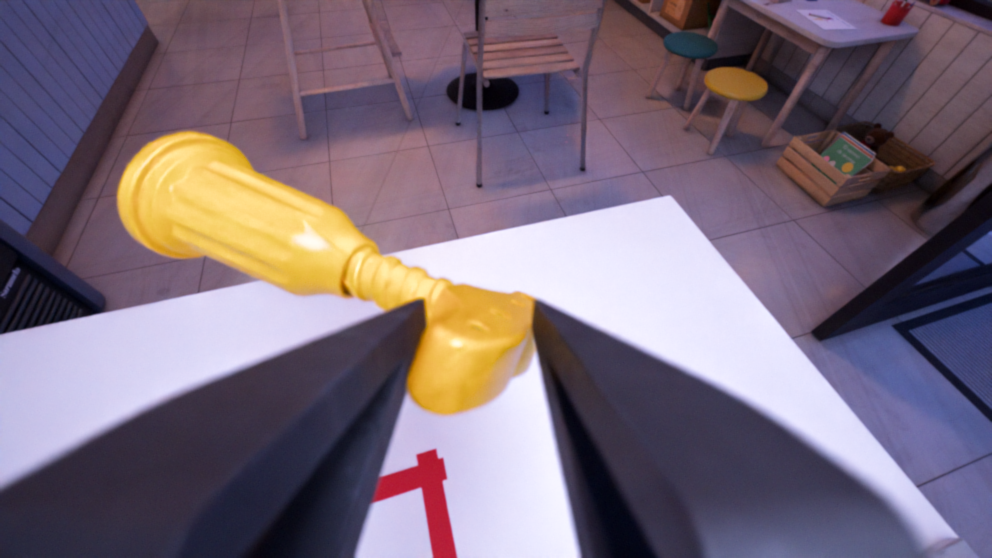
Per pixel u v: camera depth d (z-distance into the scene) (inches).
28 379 15.56
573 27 53.21
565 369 2.98
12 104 54.99
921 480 41.02
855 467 14.36
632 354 2.71
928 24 65.01
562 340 3.03
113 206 62.55
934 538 13.07
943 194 60.62
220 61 92.87
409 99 84.67
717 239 61.57
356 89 86.66
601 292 18.87
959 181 58.54
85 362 16.05
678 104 86.28
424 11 114.78
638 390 2.22
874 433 43.86
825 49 63.35
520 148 74.82
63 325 17.05
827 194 65.64
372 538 12.67
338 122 78.59
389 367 3.20
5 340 16.55
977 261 45.91
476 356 3.21
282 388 2.17
